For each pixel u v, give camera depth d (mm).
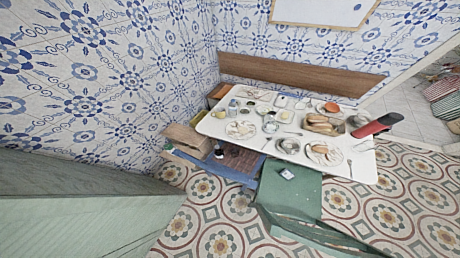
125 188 604
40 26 465
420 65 953
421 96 2242
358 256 392
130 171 1119
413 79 2573
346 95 1336
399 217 1174
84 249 449
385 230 1117
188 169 1459
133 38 720
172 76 1063
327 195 1288
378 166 1470
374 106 2090
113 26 629
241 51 1346
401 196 1279
